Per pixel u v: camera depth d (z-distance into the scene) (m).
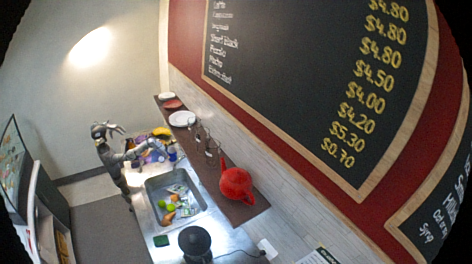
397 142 0.253
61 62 1.203
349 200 0.399
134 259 1.369
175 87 1.505
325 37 0.335
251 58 0.567
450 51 0.083
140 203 1.101
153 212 1.064
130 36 1.584
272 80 0.518
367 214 0.349
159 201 1.254
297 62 0.424
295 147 0.508
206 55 0.824
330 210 0.454
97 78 1.599
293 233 0.638
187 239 0.641
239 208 0.696
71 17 1.009
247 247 0.950
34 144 1.288
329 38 0.327
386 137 0.274
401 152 0.262
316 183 0.494
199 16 0.836
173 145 1.661
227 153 0.957
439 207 0.139
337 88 0.351
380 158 0.292
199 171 0.841
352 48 0.291
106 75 1.652
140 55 1.778
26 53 0.738
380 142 0.288
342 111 0.355
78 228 1.407
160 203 1.242
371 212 0.338
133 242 1.535
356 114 0.327
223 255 0.887
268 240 0.822
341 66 0.327
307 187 0.521
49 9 0.703
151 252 0.829
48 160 1.533
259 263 0.861
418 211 0.199
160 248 0.865
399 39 0.194
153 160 1.465
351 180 0.365
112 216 1.727
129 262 1.320
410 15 0.145
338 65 0.332
